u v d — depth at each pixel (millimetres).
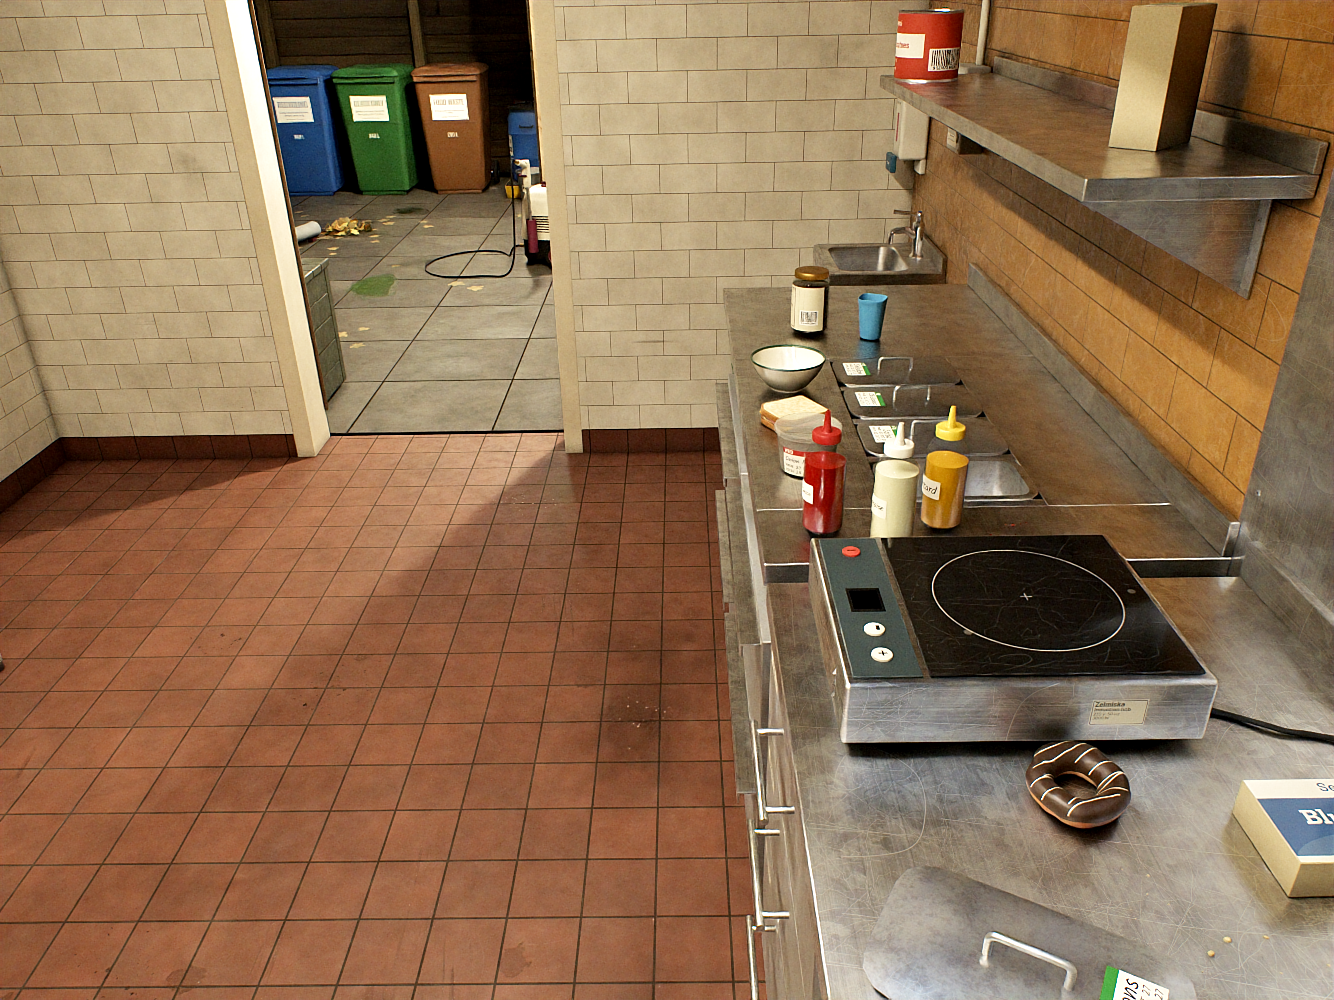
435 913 2060
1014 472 1794
